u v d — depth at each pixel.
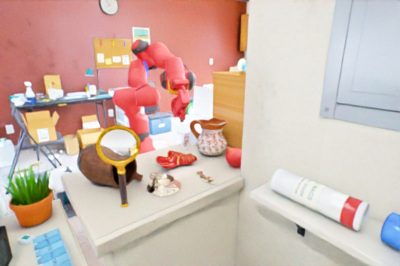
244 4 5.487
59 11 3.374
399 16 0.451
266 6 0.670
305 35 0.599
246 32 5.259
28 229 0.745
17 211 0.721
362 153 0.545
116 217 0.643
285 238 0.755
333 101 0.570
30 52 3.272
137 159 0.993
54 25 3.372
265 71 0.708
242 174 0.856
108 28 3.812
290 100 0.661
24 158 3.184
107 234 0.586
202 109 3.070
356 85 0.522
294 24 0.616
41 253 0.623
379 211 0.539
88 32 3.649
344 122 0.563
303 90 0.627
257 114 0.759
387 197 0.523
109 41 3.852
